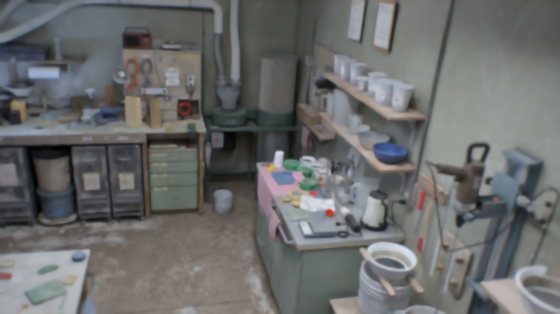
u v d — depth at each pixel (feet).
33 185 13.581
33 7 13.561
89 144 13.222
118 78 13.045
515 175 6.134
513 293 5.244
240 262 12.598
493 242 6.589
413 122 8.560
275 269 10.706
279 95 15.033
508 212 6.214
